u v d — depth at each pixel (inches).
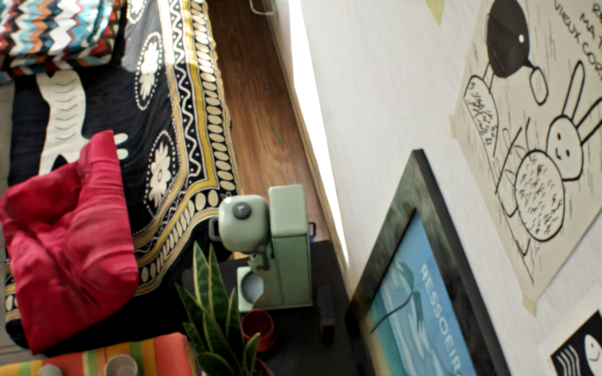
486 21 28.26
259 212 54.38
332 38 66.71
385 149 53.87
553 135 24.38
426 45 37.58
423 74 39.39
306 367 63.54
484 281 36.04
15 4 106.16
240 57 125.56
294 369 63.47
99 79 102.87
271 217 54.08
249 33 129.19
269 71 123.20
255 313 63.66
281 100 119.09
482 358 36.08
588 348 24.51
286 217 53.87
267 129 115.48
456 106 34.74
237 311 52.46
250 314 63.41
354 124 64.97
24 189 84.94
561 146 23.91
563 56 22.22
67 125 97.80
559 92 23.14
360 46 54.78
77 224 77.21
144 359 74.69
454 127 35.79
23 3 106.36
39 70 103.80
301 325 66.02
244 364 56.72
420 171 41.71
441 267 40.89
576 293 25.02
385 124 52.01
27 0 106.72
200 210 71.41
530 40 24.49
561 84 22.85
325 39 70.95
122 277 73.00
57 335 76.11
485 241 34.65
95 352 75.43
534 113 25.62
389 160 53.28
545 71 23.86
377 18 47.20
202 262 59.21
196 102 79.79
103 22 104.95
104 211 78.27
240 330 54.26
